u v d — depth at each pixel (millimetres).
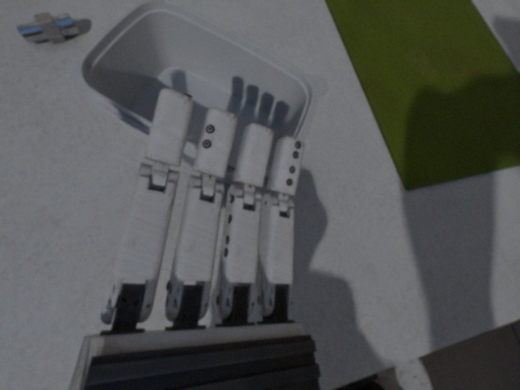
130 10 175
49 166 193
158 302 178
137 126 152
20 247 172
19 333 157
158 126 79
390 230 238
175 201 204
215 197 88
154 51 216
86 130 208
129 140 213
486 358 967
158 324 174
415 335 209
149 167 81
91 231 184
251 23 291
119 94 199
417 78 315
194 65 236
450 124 300
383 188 252
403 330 208
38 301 164
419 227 246
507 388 945
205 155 87
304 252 213
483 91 335
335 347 193
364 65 303
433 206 258
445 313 221
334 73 292
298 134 170
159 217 76
